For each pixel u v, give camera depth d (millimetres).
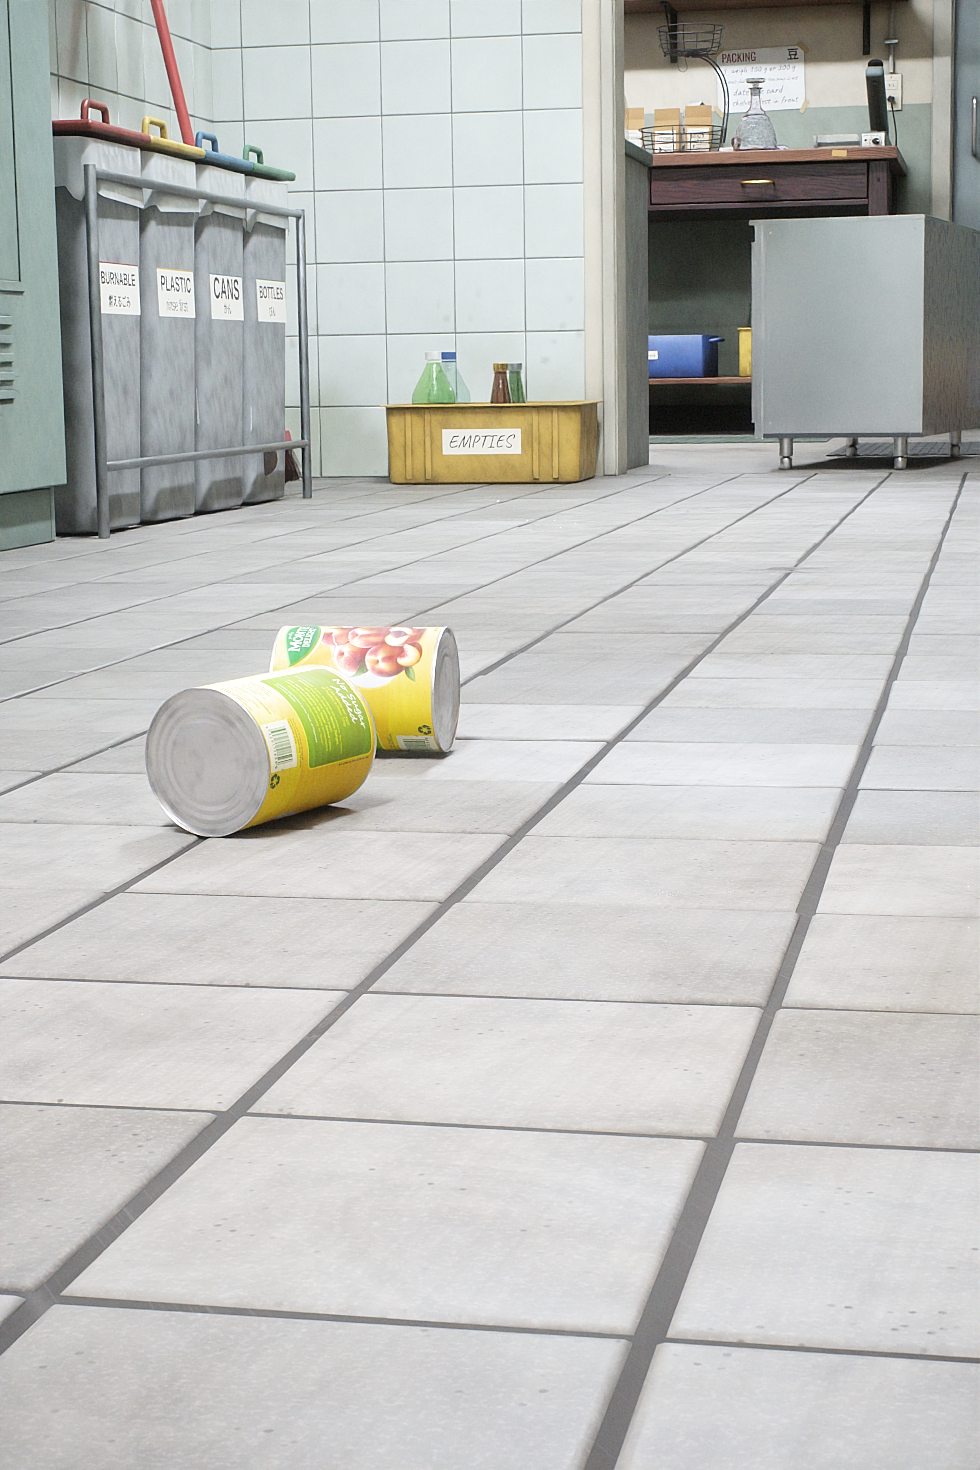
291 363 5313
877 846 1178
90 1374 571
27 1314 612
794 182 7746
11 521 3276
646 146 8533
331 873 1134
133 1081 809
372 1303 612
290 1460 525
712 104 8466
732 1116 764
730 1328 592
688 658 1947
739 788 1345
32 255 3278
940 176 8332
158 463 3680
